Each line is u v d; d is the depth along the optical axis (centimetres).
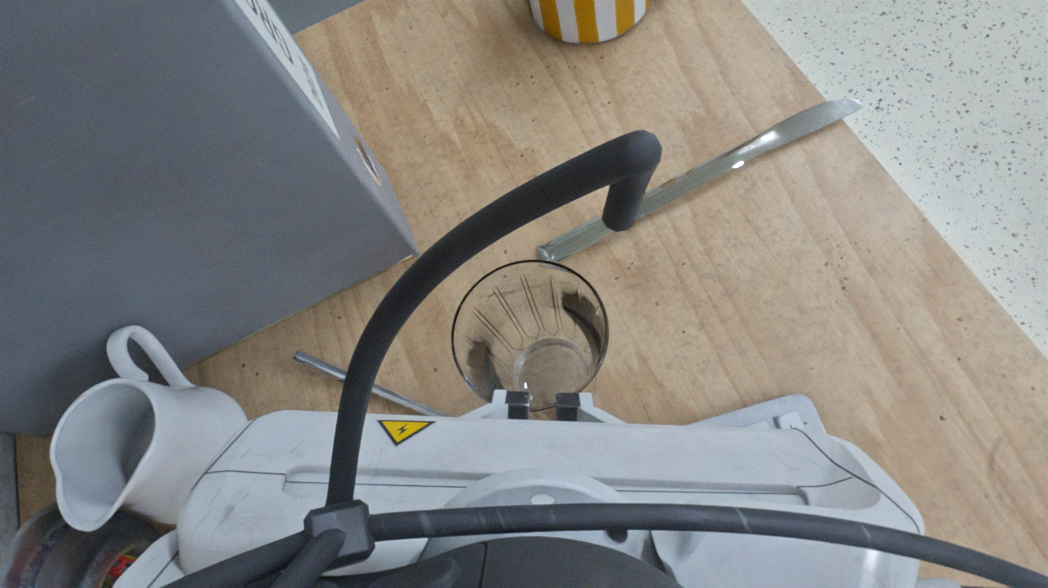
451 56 47.8
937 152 115.0
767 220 38.0
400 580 10.6
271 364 40.7
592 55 45.3
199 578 9.2
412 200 43.5
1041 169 110.1
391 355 39.4
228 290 36.3
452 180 43.5
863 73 124.1
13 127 22.6
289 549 10.8
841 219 37.2
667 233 39.0
